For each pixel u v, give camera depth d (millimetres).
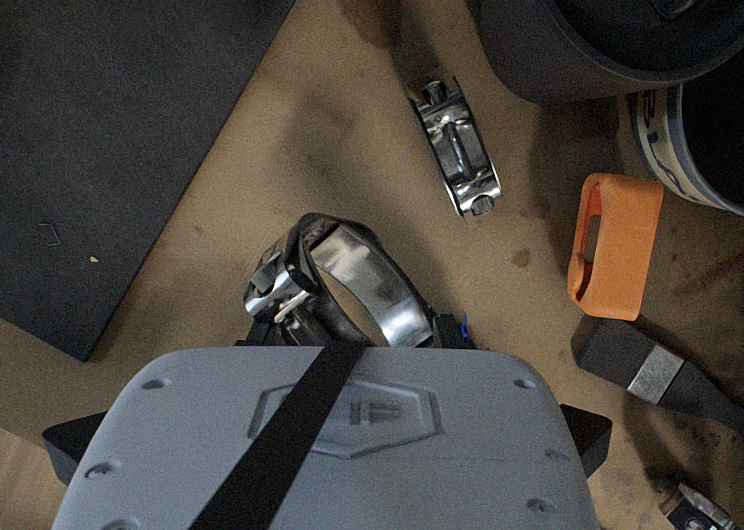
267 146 345
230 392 136
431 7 331
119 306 366
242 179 350
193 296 371
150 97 323
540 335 420
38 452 523
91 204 339
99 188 336
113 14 306
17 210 334
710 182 354
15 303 353
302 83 335
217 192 350
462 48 341
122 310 368
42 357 371
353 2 324
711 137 343
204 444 117
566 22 179
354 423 131
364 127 349
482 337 413
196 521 81
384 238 376
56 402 383
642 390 437
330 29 327
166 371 143
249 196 354
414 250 382
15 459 522
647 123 343
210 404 131
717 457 489
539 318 415
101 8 304
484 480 117
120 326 371
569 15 184
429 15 332
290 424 113
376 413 134
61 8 302
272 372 146
